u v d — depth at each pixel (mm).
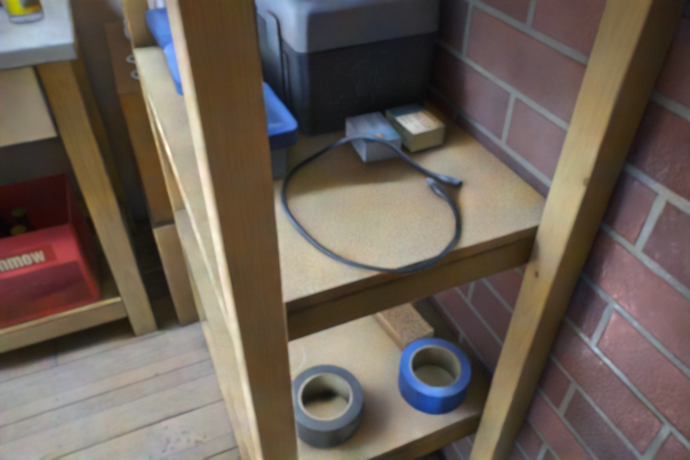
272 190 385
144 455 1325
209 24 299
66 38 1044
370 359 937
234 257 406
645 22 432
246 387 513
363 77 734
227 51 312
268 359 494
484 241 597
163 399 1443
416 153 733
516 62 646
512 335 721
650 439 600
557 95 598
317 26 663
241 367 507
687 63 453
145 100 1110
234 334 484
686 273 505
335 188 670
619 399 629
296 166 696
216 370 1371
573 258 604
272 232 406
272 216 397
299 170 700
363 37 697
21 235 1275
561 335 698
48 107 1146
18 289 1355
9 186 1435
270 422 556
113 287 1520
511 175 694
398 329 951
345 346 958
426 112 763
